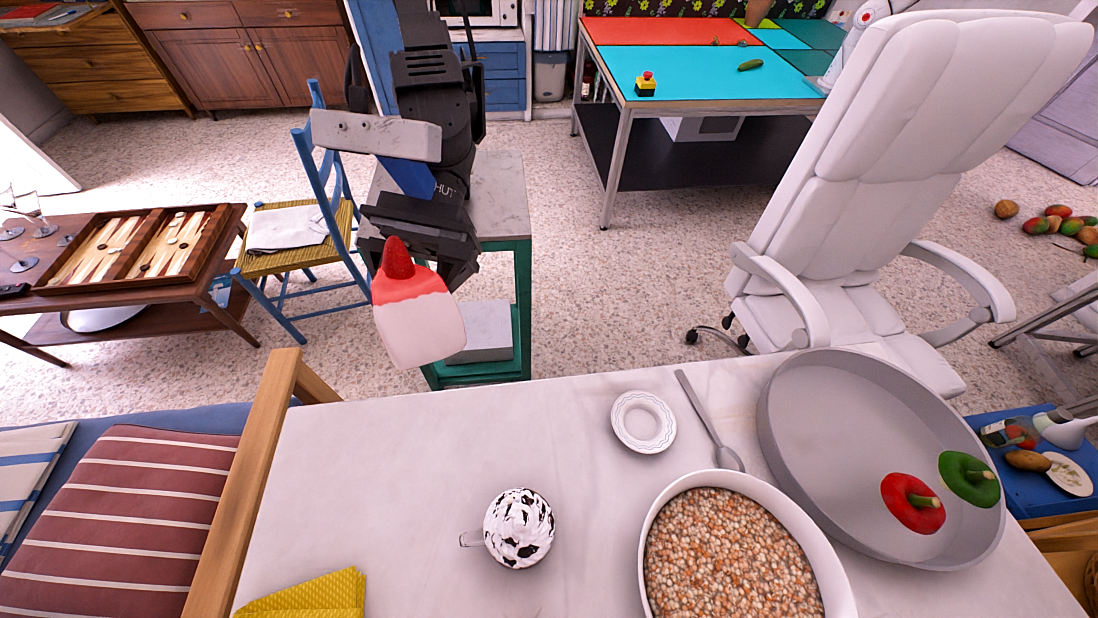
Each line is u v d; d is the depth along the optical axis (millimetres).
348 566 467
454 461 549
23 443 875
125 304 1243
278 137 2555
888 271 1954
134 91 2428
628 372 648
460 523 501
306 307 1688
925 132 785
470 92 352
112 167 2292
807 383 642
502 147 2562
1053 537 514
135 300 1176
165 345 1545
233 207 1444
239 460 734
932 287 1894
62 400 1387
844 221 983
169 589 671
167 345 1546
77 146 2424
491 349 1308
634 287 1826
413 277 305
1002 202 2261
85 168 2279
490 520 413
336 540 484
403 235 327
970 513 515
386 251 290
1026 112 784
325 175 1115
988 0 2010
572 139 2657
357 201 2158
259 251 1262
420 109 293
